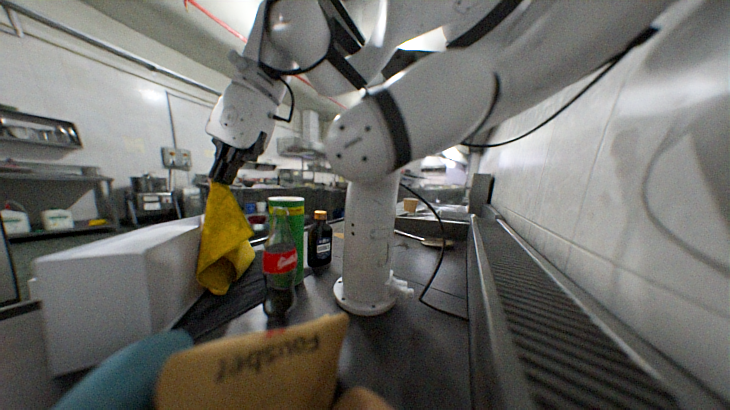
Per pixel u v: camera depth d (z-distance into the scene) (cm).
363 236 29.9
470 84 17.5
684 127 19.4
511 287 22.9
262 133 33.0
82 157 324.0
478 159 332.4
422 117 18.8
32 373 22.7
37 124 298.6
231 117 31.1
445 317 31.2
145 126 368.8
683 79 20.7
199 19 309.7
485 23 28.2
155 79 374.5
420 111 18.7
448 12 25.3
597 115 30.7
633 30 19.4
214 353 15.3
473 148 313.9
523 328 16.5
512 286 23.1
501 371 12.5
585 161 31.1
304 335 17.6
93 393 15.7
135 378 16.5
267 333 17.3
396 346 25.2
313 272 42.8
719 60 18.7
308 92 514.9
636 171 22.5
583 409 11.9
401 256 55.1
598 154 28.6
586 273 27.1
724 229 15.8
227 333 26.1
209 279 32.0
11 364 23.8
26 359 24.2
